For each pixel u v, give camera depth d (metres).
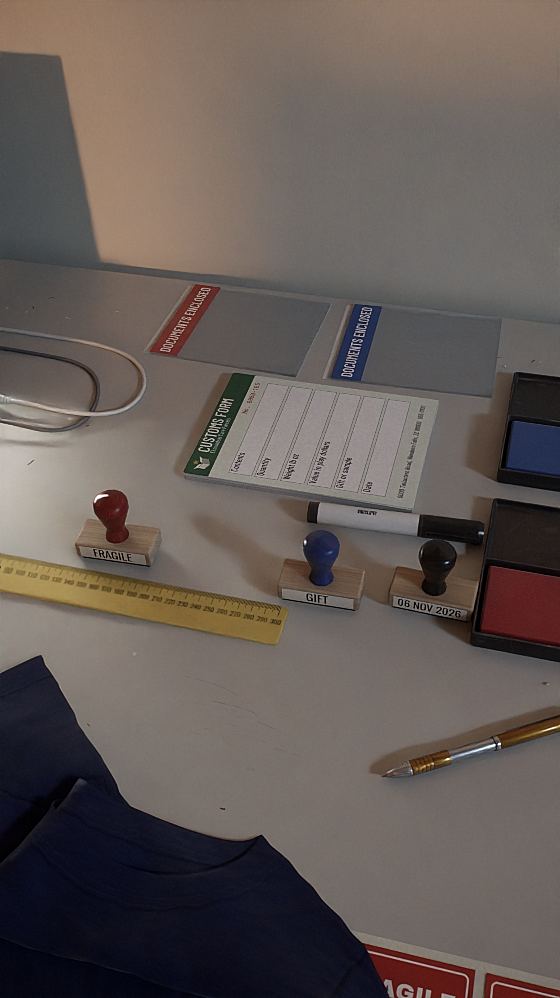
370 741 0.617
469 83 0.830
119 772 0.607
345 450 0.808
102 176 0.988
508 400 0.861
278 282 1.020
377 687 0.646
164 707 0.641
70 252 1.065
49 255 1.075
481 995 0.506
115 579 0.719
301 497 0.780
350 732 0.622
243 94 0.890
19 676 0.660
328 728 0.625
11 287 1.026
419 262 0.960
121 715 0.637
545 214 0.892
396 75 0.842
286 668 0.660
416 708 0.634
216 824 0.580
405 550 0.735
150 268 1.051
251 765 0.608
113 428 0.851
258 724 0.629
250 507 0.774
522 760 0.604
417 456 0.800
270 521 0.762
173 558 0.737
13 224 1.059
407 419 0.835
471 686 0.645
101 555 0.728
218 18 0.848
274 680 0.653
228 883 0.543
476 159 0.874
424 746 0.613
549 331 0.935
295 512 0.768
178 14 0.855
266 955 0.510
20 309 0.994
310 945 0.521
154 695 0.648
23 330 0.960
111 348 0.933
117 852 0.554
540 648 0.649
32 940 0.523
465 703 0.635
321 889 0.549
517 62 0.808
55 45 0.905
